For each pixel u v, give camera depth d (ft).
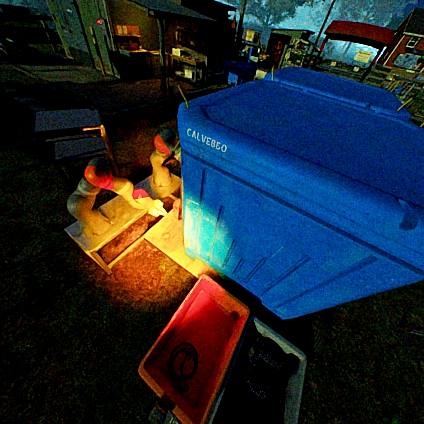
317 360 5.381
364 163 2.115
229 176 2.305
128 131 13.225
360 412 4.760
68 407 4.128
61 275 6.008
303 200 1.849
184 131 2.214
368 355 5.673
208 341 3.680
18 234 6.729
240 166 2.023
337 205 1.676
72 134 6.552
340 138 2.565
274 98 3.567
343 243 1.920
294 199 1.884
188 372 3.320
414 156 2.489
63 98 15.559
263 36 85.245
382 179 1.910
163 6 16.503
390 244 1.610
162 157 6.195
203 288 4.306
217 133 2.055
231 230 2.984
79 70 21.764
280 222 2.254
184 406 2.807
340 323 6.202
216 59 35.850
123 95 18.126
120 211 5.938
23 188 8.261
